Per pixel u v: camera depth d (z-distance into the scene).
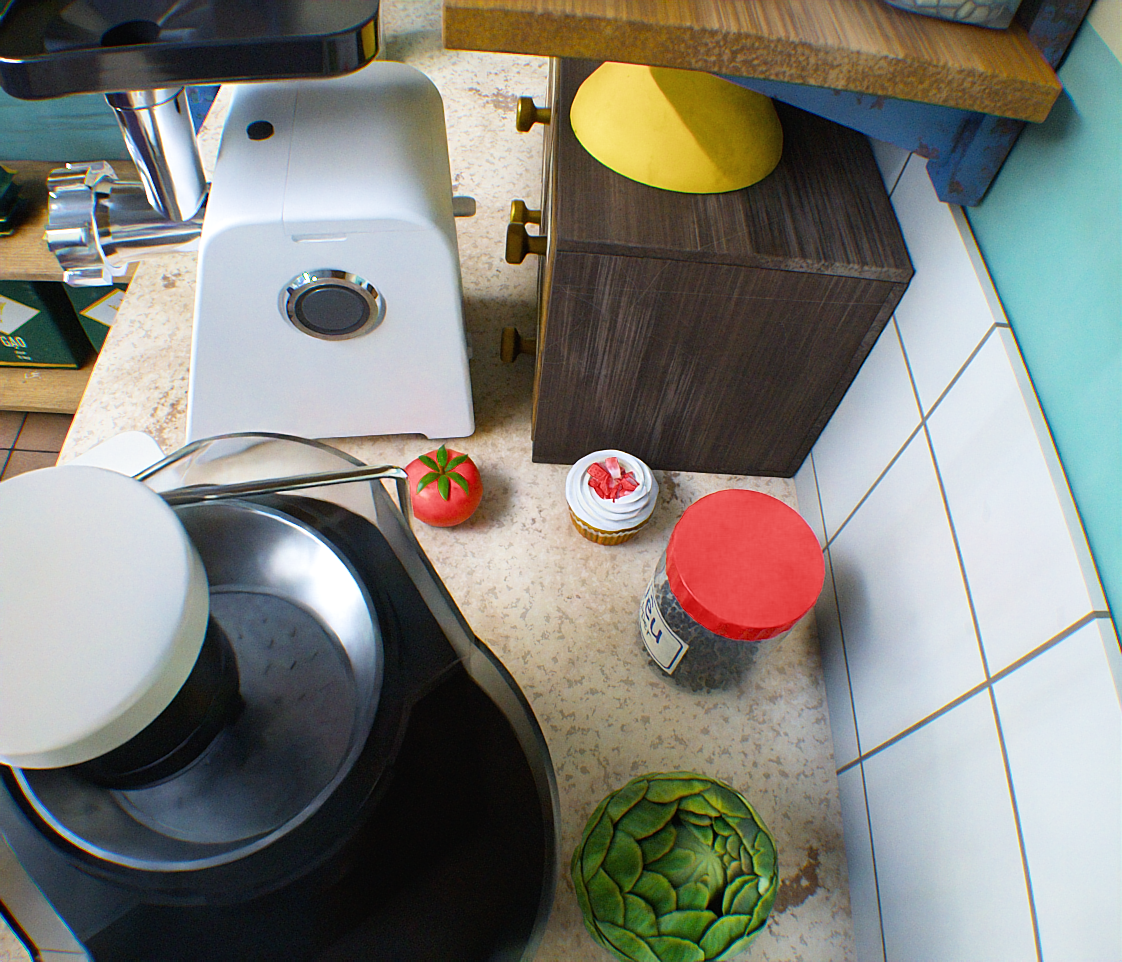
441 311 0.509
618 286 0.471
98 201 0.478
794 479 0.643
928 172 0.416
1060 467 0.331
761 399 0.558
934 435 0.429
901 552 0.459
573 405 0.568
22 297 1.336
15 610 0.210
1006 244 0.385
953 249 0.415
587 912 0.381
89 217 0.472
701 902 0.340
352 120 0.481
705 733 0.530
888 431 0.485
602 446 0.610
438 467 0.573
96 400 0.627
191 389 0.540
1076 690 0.300
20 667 0.202
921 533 0.437
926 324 0.443
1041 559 0.331
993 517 0.369
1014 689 0.341
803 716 0.541
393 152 0.467
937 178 0.406
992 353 0.376
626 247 0.446
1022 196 0.371
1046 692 0.319
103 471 0.236
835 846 0.496
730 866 0.343
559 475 0.627
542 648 0.552
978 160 0.381
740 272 0.459
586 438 0.601
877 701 0.473
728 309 0.485
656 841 0.361
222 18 0.397
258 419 0.577
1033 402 0.350
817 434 0.592
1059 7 0.310
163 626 0.213
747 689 0.548
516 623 0.560
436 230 0.455
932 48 0.298
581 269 0.460
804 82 0.305
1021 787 0.328
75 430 0.611
